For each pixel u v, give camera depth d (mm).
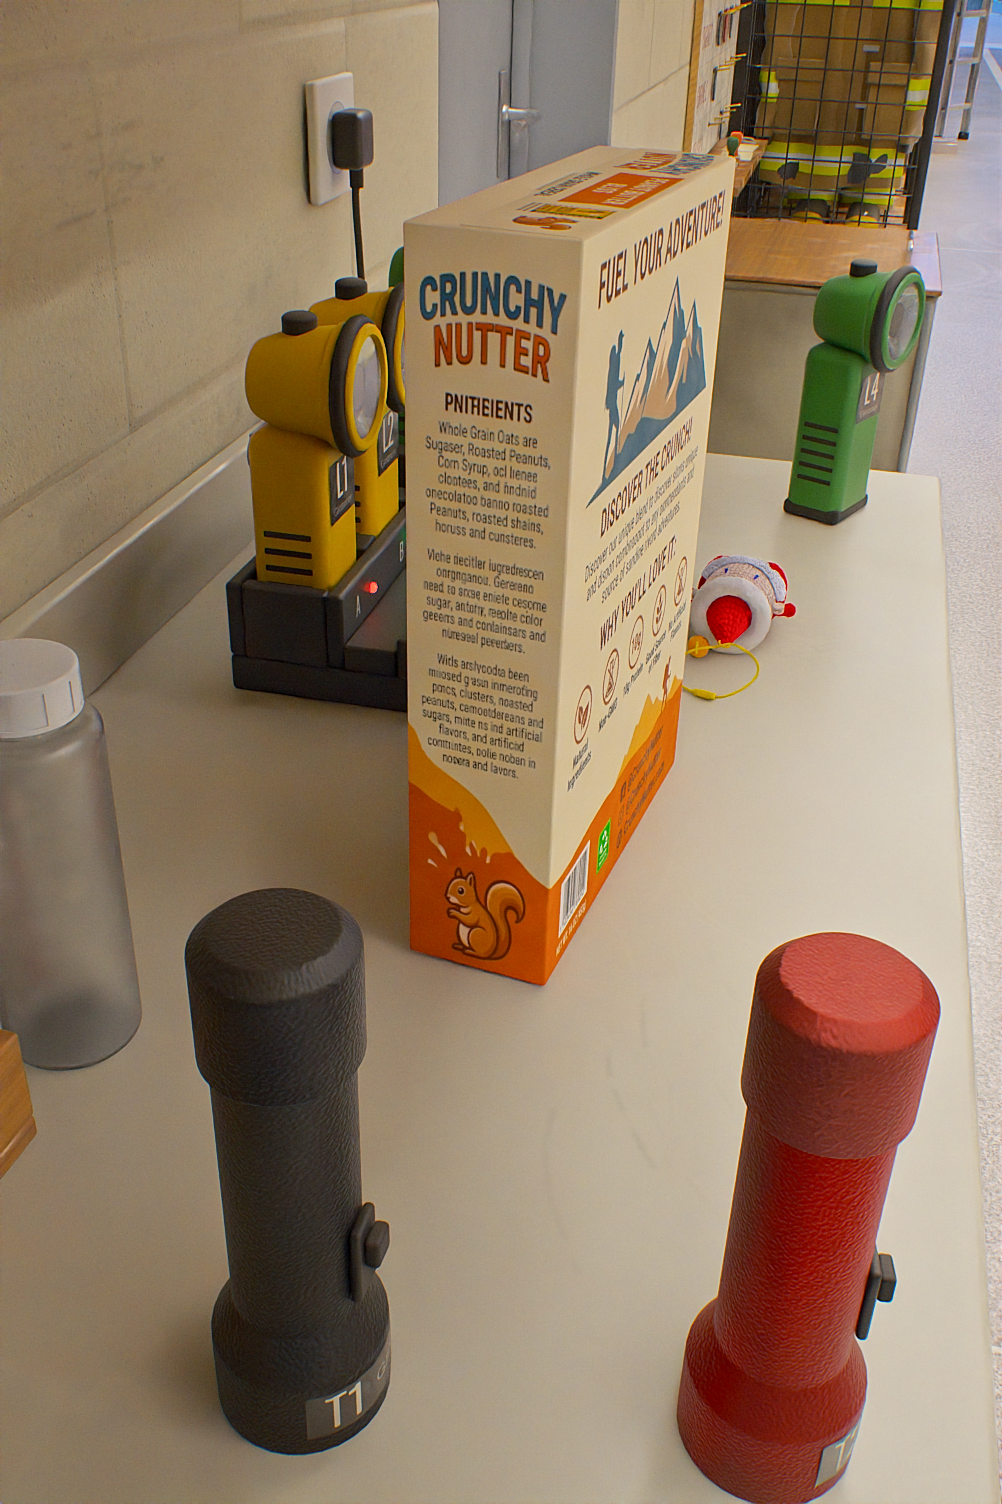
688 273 577
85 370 791
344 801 727
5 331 711
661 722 713
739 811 729
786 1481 404
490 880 588
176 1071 557
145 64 808
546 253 456
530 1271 480
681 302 577
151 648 869
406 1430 429
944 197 7770
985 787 2485
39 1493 409
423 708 559
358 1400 419
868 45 3855
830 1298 376
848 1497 414
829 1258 367
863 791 749
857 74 3901
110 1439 423
